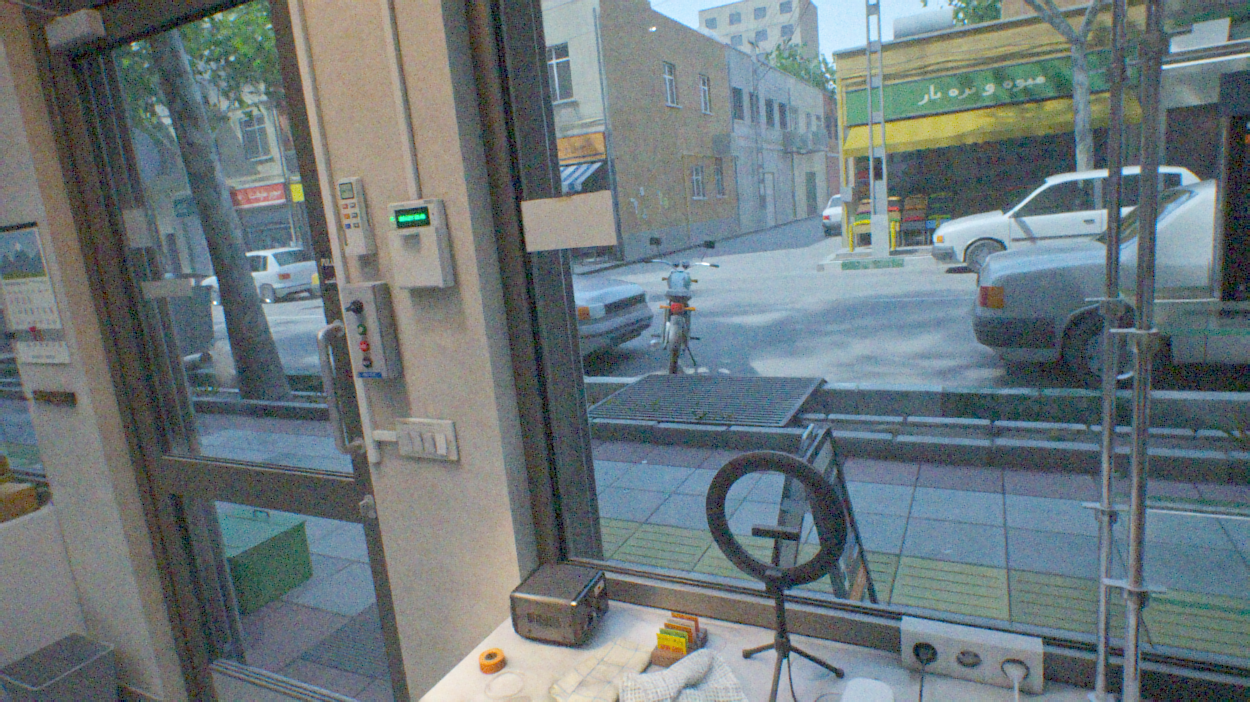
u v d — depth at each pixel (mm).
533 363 1473
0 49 1981
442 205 1387
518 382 1491
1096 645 1045
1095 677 1102
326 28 1435
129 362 2158
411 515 1622
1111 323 947
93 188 2053
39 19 1987
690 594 1408
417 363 1515
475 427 1478
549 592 1353
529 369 1471
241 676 2250
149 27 1798
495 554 1529
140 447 2229
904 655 1191
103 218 2061
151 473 2234
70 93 2007
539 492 1528
